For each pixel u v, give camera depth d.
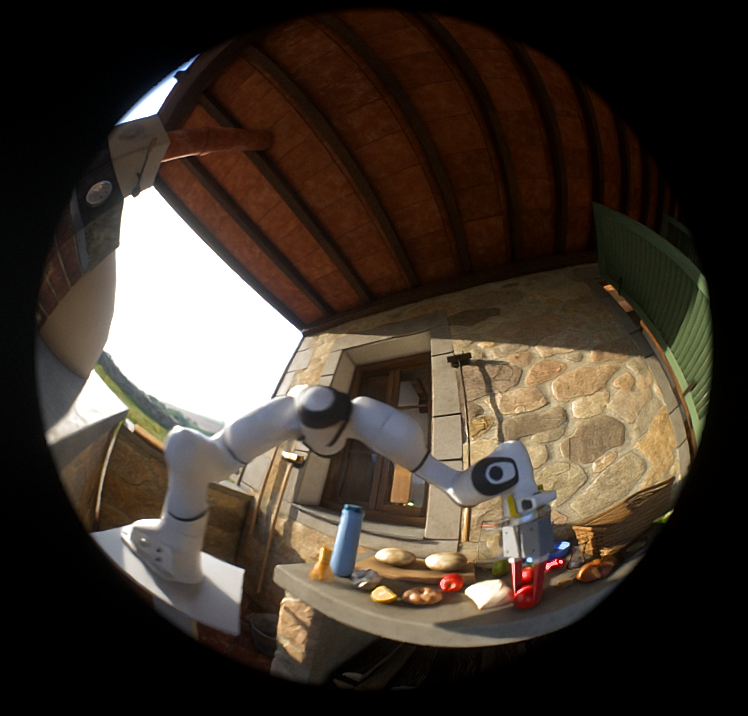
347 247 1.662
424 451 0.416
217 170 0.849
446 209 1.246
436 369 1.221
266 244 1.532
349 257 1.755
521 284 1.338
